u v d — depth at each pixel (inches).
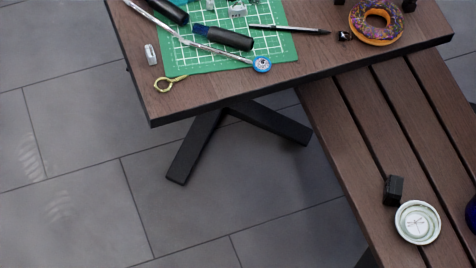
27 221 75.29
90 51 85.80
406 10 55.93
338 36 54.22
